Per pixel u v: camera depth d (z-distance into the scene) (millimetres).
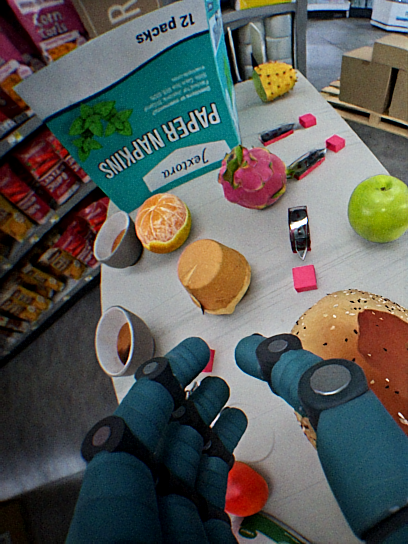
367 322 151
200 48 121
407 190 233
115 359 112
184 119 178
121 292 166
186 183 253
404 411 111
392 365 129
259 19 424
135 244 171
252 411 169
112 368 101
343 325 147
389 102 1631
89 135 84
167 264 202
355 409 52
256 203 216
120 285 169
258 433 161
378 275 260
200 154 234
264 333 205
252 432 160
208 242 168
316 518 131
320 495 145
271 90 334
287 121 347
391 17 3456
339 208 287
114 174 148
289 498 136
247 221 251
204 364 69
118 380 123
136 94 105
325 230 269
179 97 151
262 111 351
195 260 158
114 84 74
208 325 192
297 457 160
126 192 181
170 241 181
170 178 226
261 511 116
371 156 343
